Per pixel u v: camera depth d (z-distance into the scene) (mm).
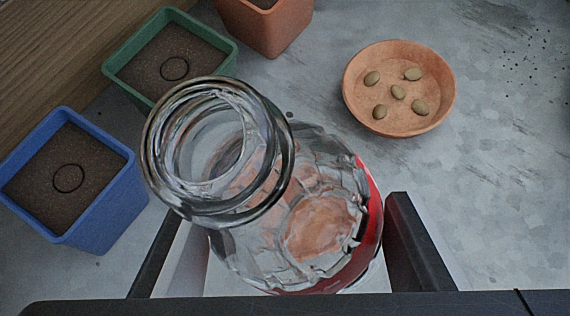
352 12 589
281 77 557
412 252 116
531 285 448
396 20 581
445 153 507
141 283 106
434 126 495
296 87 550
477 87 537
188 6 599
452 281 103
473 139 512
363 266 149
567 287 446
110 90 563
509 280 451
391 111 524
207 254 151
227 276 468
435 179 496
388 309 80
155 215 497
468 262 460
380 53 546
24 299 470
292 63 564
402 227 127
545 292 82
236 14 523
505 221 474
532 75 539
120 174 416
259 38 534
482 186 490
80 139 448
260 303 82
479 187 490
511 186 488
